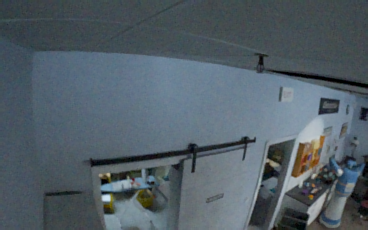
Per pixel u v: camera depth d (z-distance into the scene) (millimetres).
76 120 1355
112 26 510
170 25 486
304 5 226
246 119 2334
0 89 493
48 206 1119
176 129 1842
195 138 1981
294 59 780
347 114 5283
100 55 1356
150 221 3753
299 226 2650
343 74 878
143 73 1568
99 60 1360
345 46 361
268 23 359
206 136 2051
